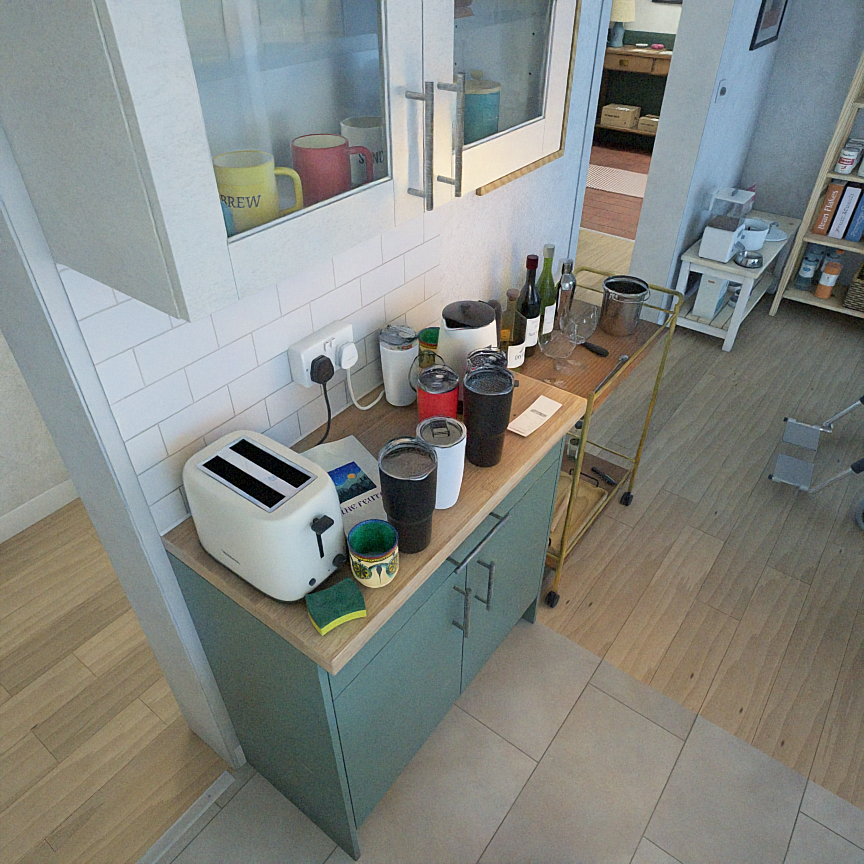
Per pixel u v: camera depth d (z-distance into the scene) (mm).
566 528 1965
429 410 1303
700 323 3490
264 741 1543
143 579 1315
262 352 1249
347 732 1257
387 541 1142
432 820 1671
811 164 3578
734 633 2105
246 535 1018
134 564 1298
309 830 1653
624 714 1891
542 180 1900
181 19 608
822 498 2587
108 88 606
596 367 1904
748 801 1705
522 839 1636
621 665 2014
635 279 2038
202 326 1113
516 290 1746
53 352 957
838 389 3178
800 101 3466
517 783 1741
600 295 3967
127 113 611
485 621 1701
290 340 1298
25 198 823
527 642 2079
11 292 936
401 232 1450
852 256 3680
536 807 1695
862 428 2937
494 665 2015
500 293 1957
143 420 1089
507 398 1255
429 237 1542
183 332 1087
